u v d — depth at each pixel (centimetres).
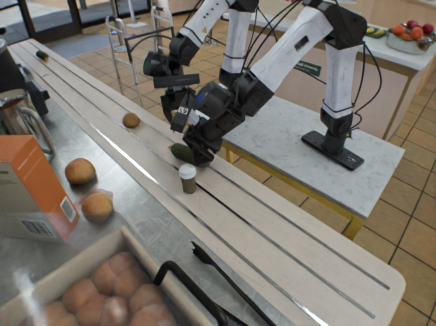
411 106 276.5
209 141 65.8
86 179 61.6
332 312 46.0
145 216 55.3
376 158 77.8
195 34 72.7
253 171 197.2
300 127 90.3
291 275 51.8
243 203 65.9
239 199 66.9
